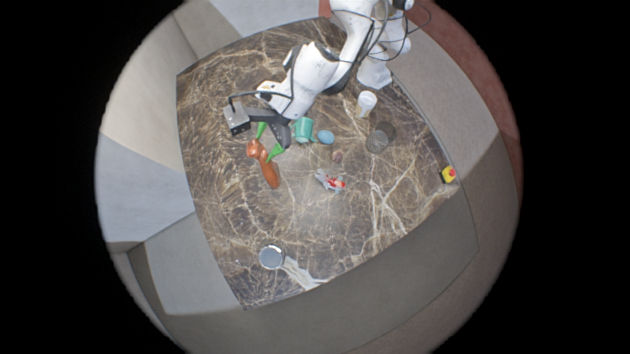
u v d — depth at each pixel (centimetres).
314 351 120.1
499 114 160.8
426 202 73.9
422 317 124.1
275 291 65.9
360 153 78.8
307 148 79.3
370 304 133.7
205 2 100.0
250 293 65.3
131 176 54.4
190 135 81.4
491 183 157.0
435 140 80.9
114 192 49.7
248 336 123.7
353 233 71.4
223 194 74.8
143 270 132.5
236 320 128.4
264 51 94.0
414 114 84.0
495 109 167.3
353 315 131.4
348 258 69.2
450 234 146.3
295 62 31.7
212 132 81.5
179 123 83.4
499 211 147.3
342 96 85.4
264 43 96.2
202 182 76.0
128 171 50.3
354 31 33.2
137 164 52.4
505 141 168.0
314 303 135.3
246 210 73.4
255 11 158.7
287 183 76.0
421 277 137.7
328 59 29.8
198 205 73.6
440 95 183.8
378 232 71.4
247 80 88.4
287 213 73.3
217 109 84.4
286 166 77.5
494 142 172.0
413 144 80.1
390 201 74.2
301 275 67.7
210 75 90.7
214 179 76.3
